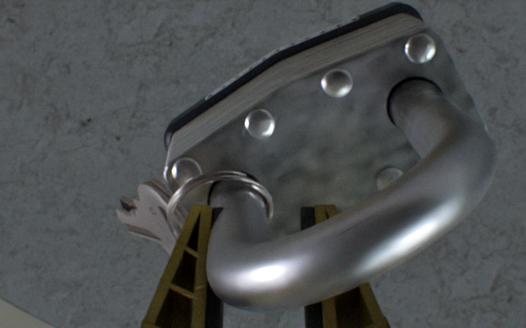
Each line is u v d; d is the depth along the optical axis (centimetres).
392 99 19.9
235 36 47.2
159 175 45.6
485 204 44.4
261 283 15.0
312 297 14.9
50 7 48.1
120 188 45.5
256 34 47.2
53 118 46.6
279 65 22.5
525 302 43.2
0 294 44.5
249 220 17.4
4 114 46.8
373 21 22.8
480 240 44.0
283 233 20.6
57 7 48.1
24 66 47.4
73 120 46.5
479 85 45.9
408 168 20.5
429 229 14.6
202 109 23.1
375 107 20.2
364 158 20.4
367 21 22.9
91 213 45.3
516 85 45.8
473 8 46.9
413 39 19.9
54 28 47.8
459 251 43.9
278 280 14.9
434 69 20.1
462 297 43.4
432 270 43.8
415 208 14.6
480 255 43.8
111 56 47.3
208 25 47.4
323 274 14.6
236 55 46.9
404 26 20.9
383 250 14.5
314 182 20.5
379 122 20.3
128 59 47.2
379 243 14.5
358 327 16.6
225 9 47.6
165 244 21.6
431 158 15.2
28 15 48.0
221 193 19.3
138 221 22.4
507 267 43.6
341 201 20.5
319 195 20.5
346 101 20.2
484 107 45.6
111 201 45.4
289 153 20.3
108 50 47.3
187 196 20.4
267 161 20.4
